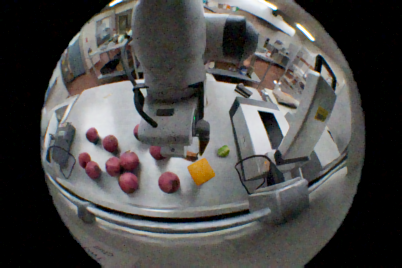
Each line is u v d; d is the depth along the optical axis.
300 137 0.227
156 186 0.366
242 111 0.443
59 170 0.229
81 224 0.057
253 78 2.247
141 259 0.057
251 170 0.367
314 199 0.160
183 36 0.074
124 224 0.106
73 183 0.253
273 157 0.291
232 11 1.280
